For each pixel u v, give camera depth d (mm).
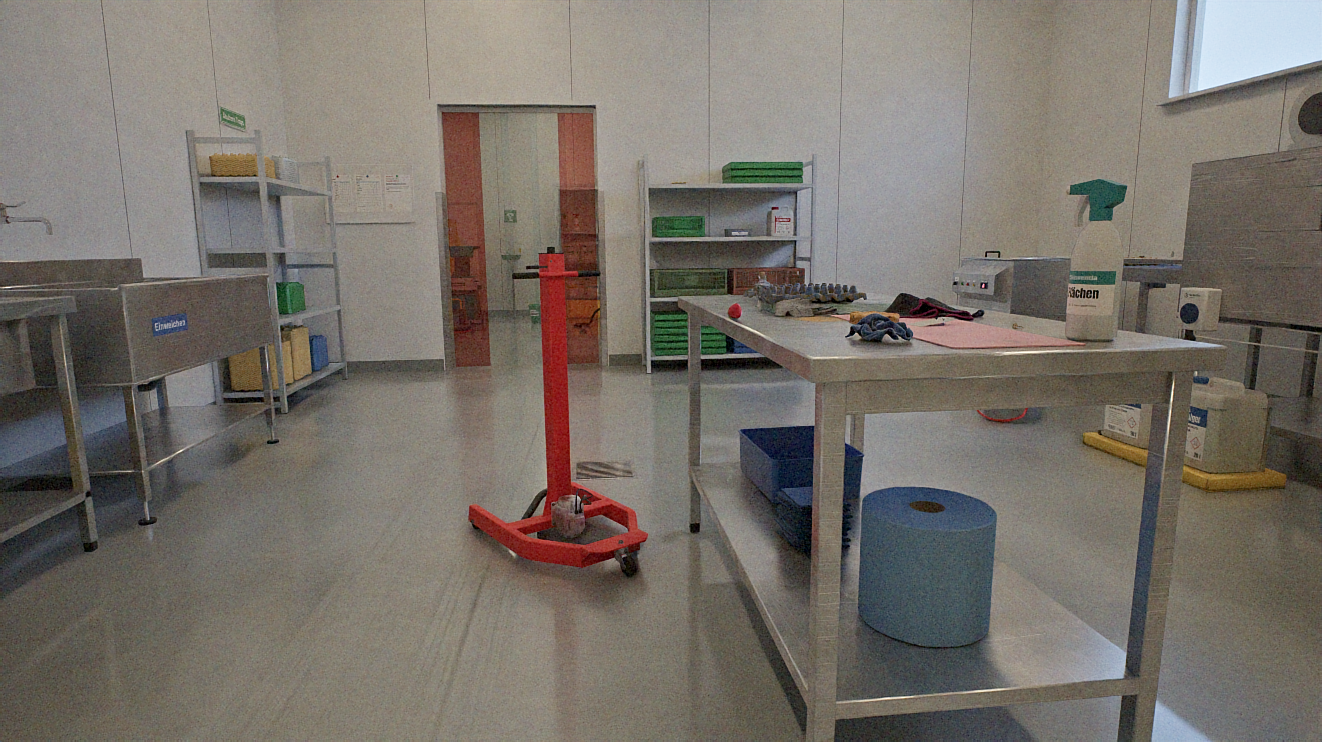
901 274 6639
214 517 2872
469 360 6907
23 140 3072
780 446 2605
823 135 6364
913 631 1424
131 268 3721
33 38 3142
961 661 1372
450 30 5916
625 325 6453
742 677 1764
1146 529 1286
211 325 3277
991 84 6444
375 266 6153
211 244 4657
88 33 3507
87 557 2501
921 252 6625
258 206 5368
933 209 6572
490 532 2593
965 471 3348
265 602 2168
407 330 6266
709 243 6413
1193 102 4979
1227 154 4730
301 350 5166
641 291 6384
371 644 1931
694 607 2112
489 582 2286
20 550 2565
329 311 5593
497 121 10978
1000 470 3356
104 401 3559
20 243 3042
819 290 2242
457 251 9804
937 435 3988
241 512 2924
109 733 1577
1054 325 1521
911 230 6583
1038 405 1212
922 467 3417
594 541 2499
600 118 6148
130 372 2685
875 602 1479
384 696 1704
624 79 6118
